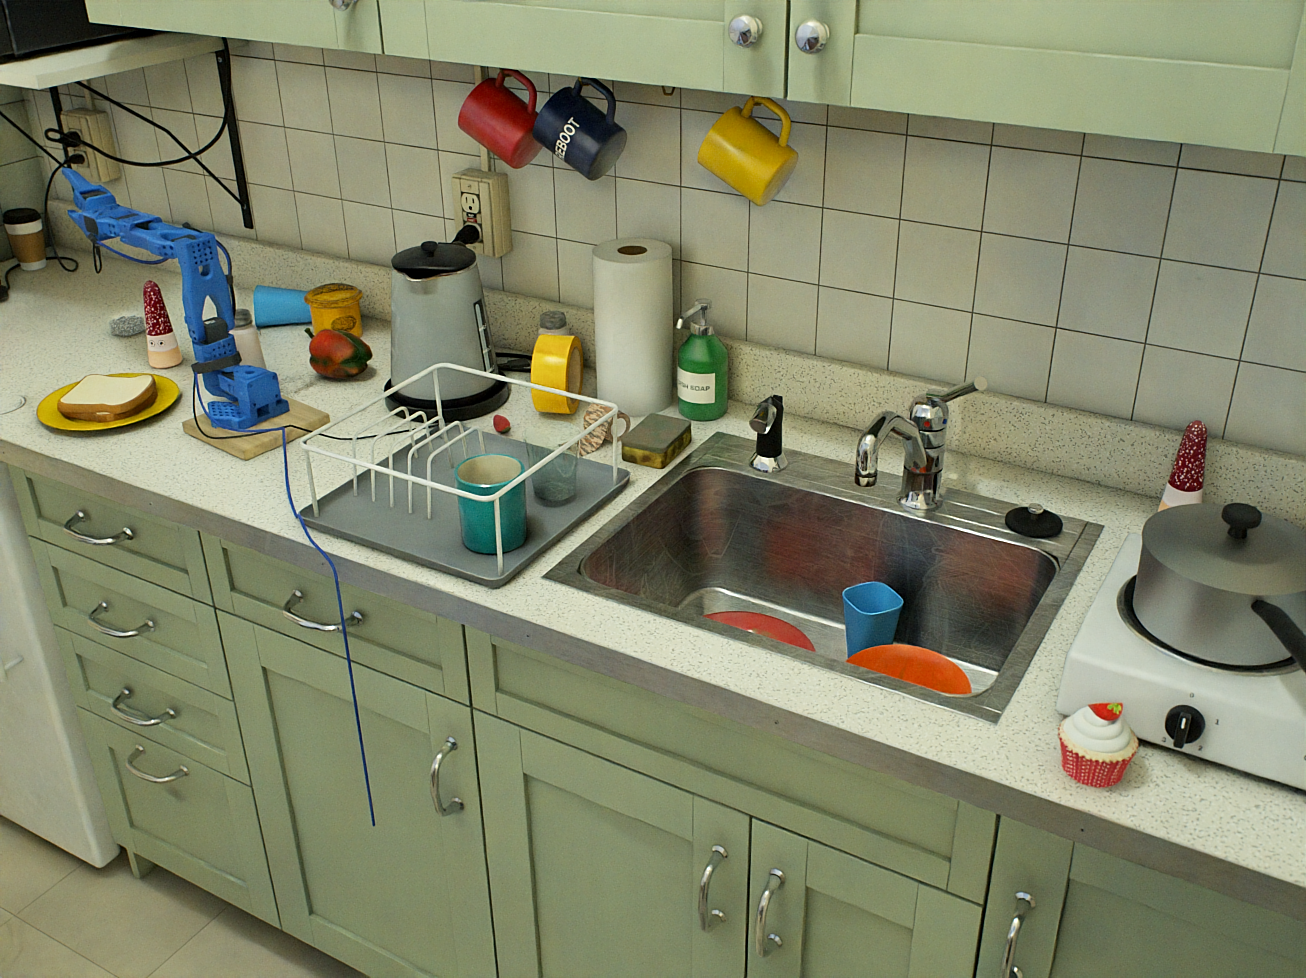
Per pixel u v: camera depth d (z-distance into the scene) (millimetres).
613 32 1406
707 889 1433
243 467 1731
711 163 1537
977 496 1634
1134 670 1197
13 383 1983
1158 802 1149
